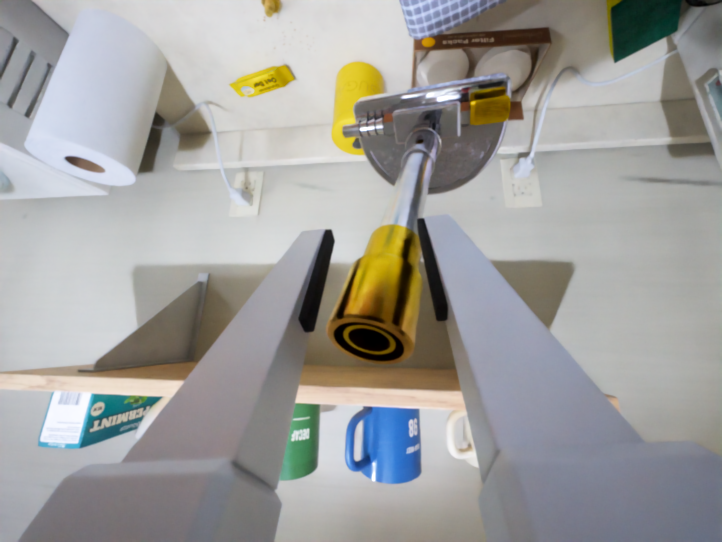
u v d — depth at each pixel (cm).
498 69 43.7
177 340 50.9
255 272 57.0
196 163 61.8
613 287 48.6
